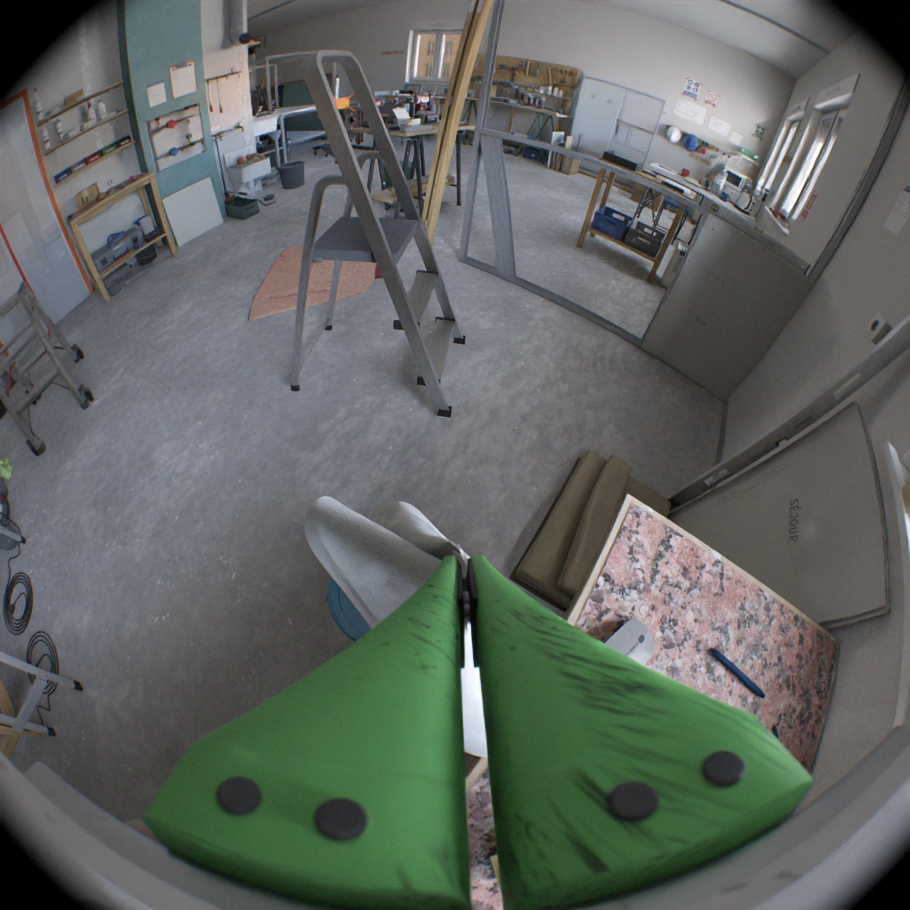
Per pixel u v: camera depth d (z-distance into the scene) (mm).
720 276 1349
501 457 1430
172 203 1945
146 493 1152
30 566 835
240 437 1344
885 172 425
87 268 1687
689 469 1513
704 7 1053
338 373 1570
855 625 378
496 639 53
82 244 1332
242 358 1573
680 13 1430
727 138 2816
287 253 2103
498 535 1262
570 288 2174
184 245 2254
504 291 2048
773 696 346
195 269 2022
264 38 3858
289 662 953
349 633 773
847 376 597
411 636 53
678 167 3596
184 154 1858
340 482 1298
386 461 1365
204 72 1352
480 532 1261
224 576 1056
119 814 461
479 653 64
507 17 2732
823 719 313
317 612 1051
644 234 2223
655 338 1817
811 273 1051
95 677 730
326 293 1859
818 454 684
